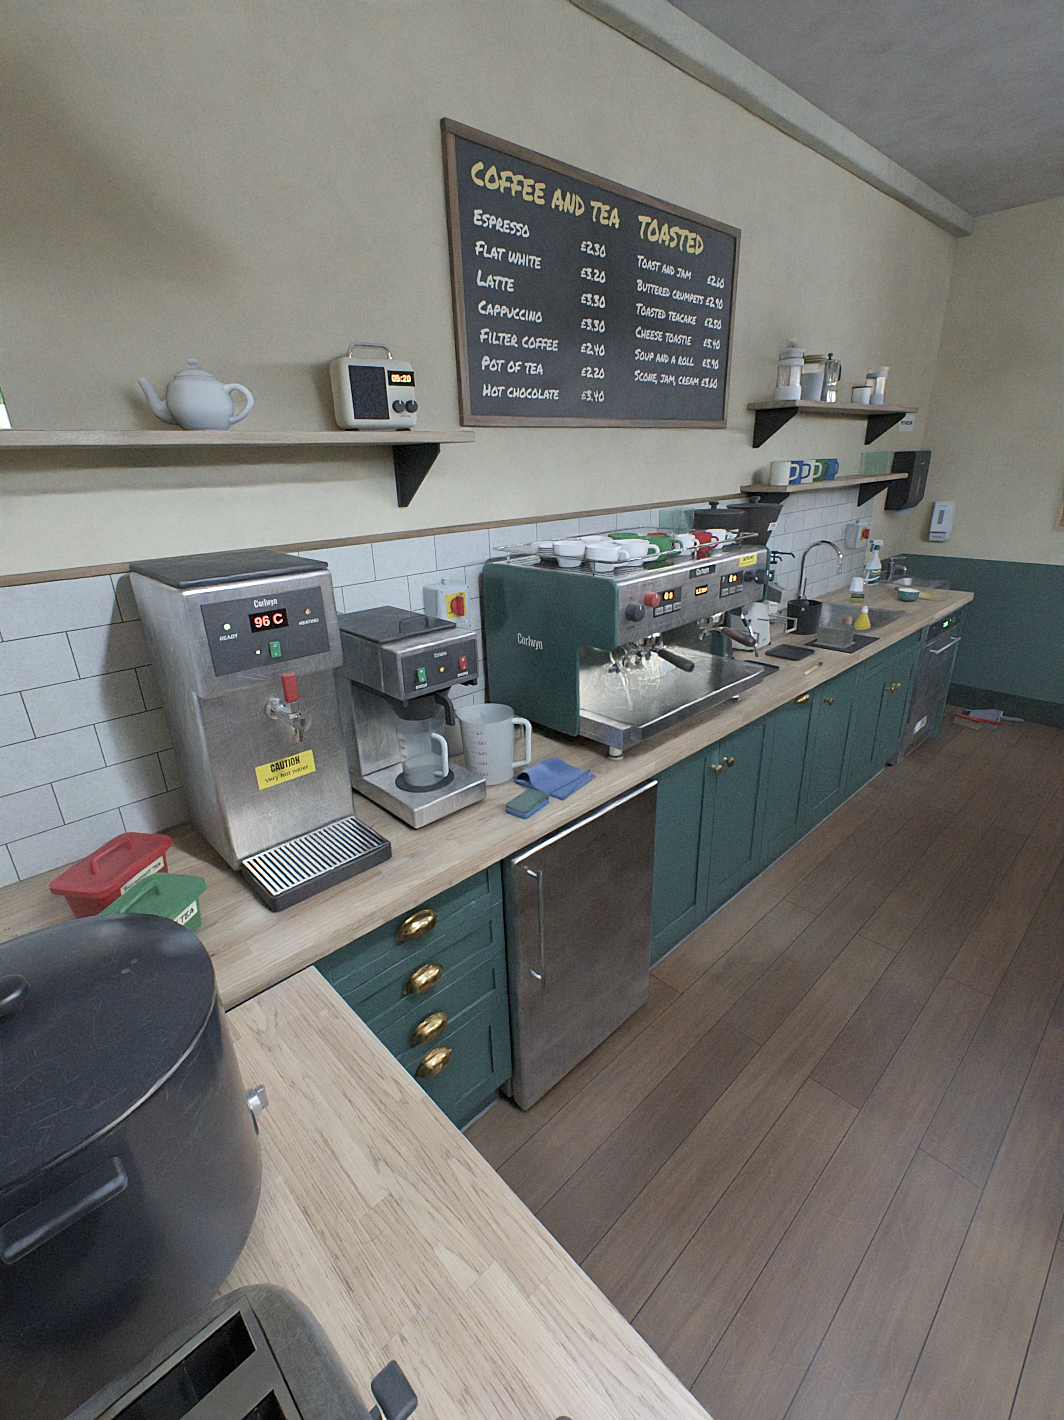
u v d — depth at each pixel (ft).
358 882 4.286
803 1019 6.798
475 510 6.285
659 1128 5.748
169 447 4.293
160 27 3.865
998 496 13.149
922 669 11.256
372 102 4.763
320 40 4.443
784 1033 6.642
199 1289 2.066
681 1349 4.338
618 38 6.094
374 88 4.749
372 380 4.796
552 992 5.601
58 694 4.300
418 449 5.316
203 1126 2.012
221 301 4.414
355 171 4.797
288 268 4.647
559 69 5.748
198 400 3.959
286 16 4.278
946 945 7.742
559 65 5.738
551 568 5.793
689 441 8.330
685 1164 5.453
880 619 10.896
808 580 11.658
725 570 6.190
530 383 6.317
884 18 6.483
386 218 5.032
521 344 6.133
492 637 6.416
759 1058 6.378
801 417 10.126
